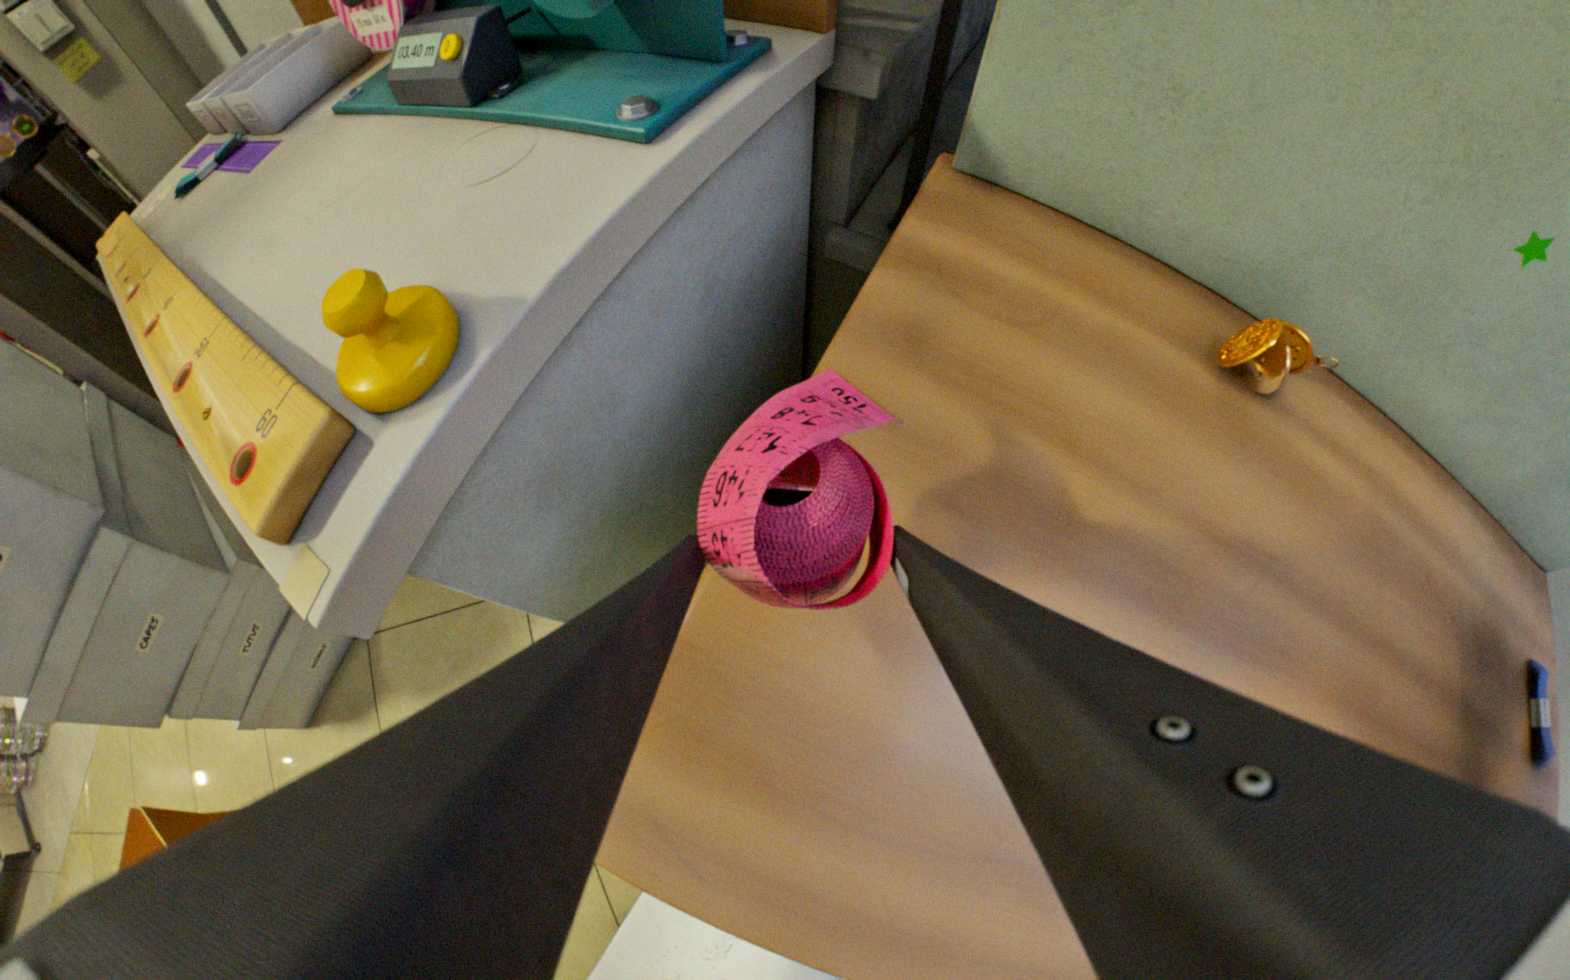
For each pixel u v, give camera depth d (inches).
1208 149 7.41
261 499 4.45
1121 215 9.89
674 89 8.05
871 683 6.78
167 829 14.07
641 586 2.97
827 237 17.58
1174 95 6.93
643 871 5.65
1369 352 8.16
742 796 6.14
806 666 6.86
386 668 35.67
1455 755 5.31
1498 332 5.02
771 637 7.01
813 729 6.52
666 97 7.92
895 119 17.47
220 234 7.77
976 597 2.49
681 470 15.87
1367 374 8.60
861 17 12.49
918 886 5.64
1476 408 6.53
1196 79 6.40
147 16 13.09
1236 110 6.39
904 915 5.47
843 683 6.77
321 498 5.15
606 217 6.98
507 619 38.13
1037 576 7.38
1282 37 4.69
